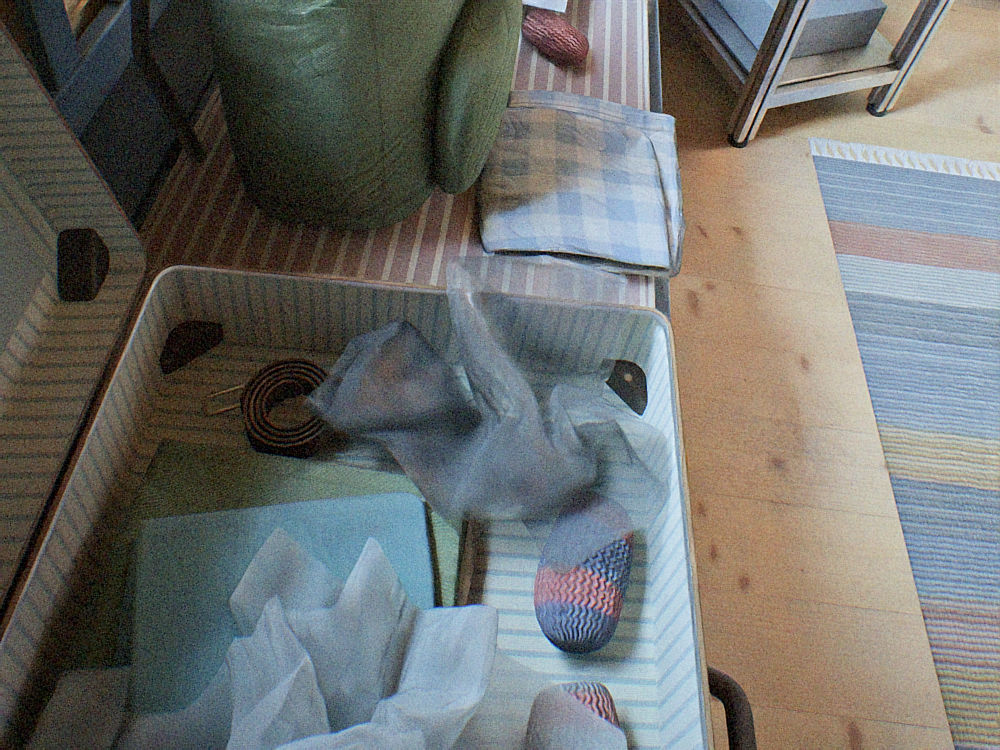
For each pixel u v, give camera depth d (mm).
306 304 674
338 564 551
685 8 1768
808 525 1170
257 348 710
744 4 1697
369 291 661
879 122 1807
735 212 1564
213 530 551
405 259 809
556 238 810
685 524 559
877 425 1291
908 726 1015
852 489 1216
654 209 854
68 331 593
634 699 571
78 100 866
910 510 1205
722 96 1793
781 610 1087
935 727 1018
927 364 1380
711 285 1437
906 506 1204
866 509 1198
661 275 830
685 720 515
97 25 907
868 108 1821
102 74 909
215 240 791
